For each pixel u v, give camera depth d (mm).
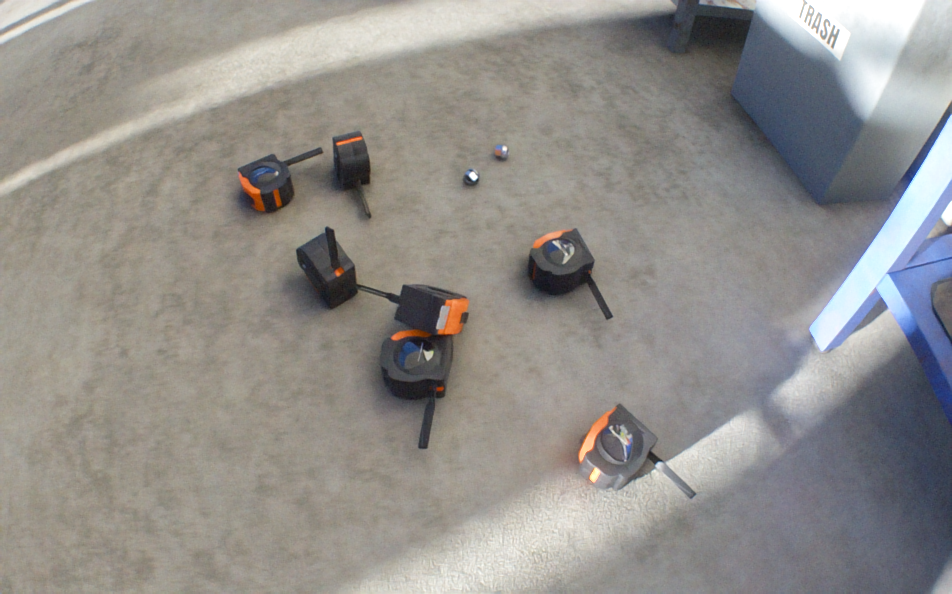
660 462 665
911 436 726
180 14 1316
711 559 625
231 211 896
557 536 640
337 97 1085
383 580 597
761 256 915
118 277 806
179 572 572
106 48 1224
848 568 610
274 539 612
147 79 1126
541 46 1243
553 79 1163
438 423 715
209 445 670
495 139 1031
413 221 903
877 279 660
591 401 745
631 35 1319
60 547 559
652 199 970
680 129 1099
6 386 675
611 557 626
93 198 903
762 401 756
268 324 779
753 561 622
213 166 957
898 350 821
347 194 930
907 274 647
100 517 593
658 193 981
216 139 1001
